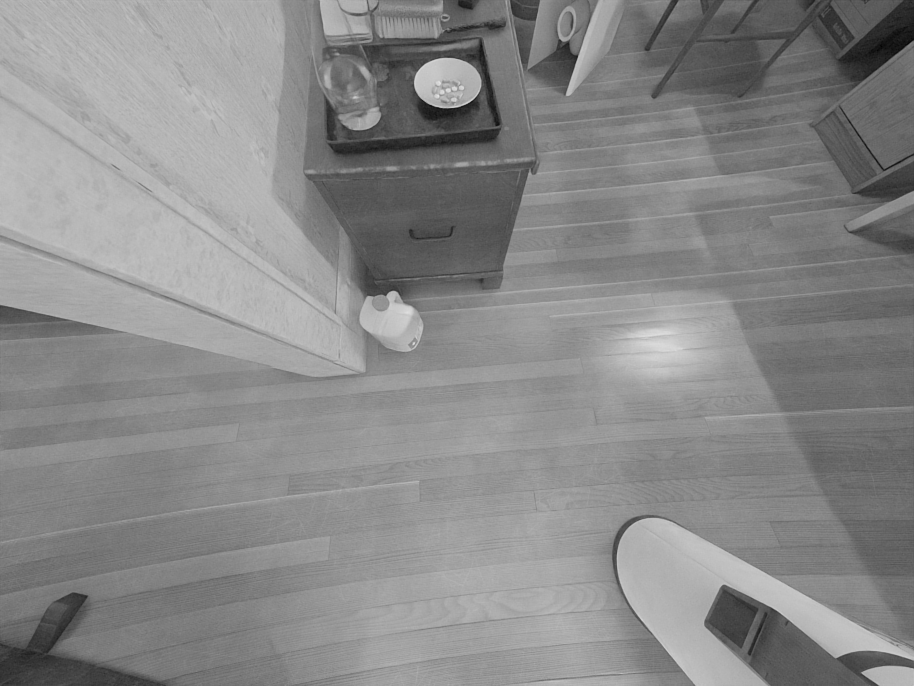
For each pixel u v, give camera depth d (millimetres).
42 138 234
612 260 992
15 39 246
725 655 441
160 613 693
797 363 879
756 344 897
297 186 604
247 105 482
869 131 1033
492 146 486
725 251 1002
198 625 685
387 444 800
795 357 885
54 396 843
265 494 762
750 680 409
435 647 668
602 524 743
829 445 809
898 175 1011
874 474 790
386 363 874
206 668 664
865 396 851
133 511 755
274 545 728
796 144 1145
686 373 868
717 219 1044
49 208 231
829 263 985
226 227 405
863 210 1048
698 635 482
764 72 1266
